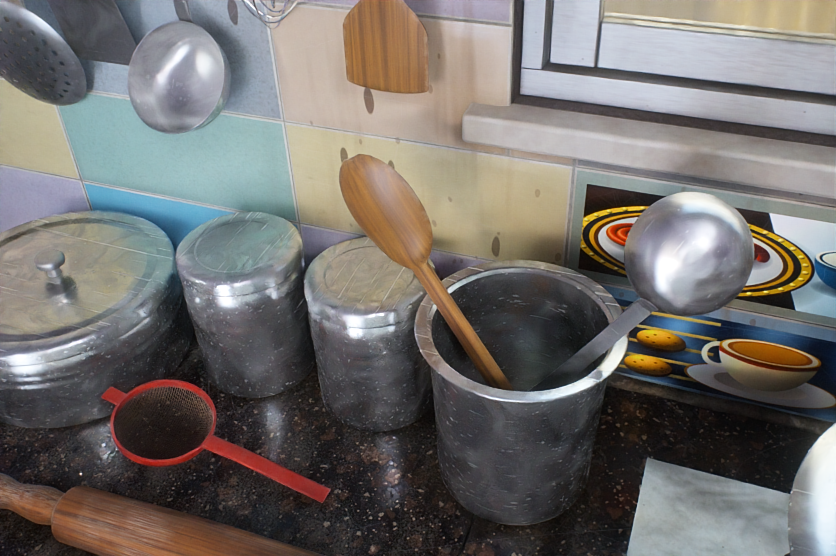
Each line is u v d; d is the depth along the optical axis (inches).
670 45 21.97
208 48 25.67
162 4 25.60
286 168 27.80
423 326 21.68
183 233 31.51
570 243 25.47
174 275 28.44
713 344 25.69
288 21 24.34
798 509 12.50
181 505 24.69
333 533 23.73
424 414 27.03
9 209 34.56
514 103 23.68
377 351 24.30
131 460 26.10
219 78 25.73
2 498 23.77
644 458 25.43
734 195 22.60
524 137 22.87
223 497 24.86
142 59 25.64
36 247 29.43
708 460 25.28
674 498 19.92
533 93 23.82
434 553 23.10
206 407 27.77
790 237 22.66
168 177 30.01
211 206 30.23
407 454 25.89
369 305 23.78
